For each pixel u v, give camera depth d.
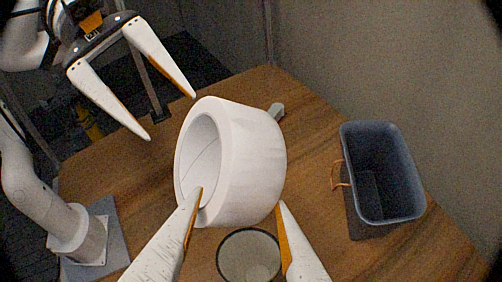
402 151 0.396
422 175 0.523
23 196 0.254
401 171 0.389
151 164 0.608
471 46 0.271
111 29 0.223
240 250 0.349
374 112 0.614
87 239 0.385
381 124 0.440
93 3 0.177
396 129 0.425
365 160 0.500
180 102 0.767
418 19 0.357
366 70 0.572
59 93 1.155
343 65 0.644
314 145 0.598
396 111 0.537
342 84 0.687
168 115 0.714
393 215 0.401
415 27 0.375
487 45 0.235
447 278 0.319
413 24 0.375
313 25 0.671
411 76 0.448
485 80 0.271
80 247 0.368
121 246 0.442
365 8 0.469
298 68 0.861
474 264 0.312
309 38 0.720
